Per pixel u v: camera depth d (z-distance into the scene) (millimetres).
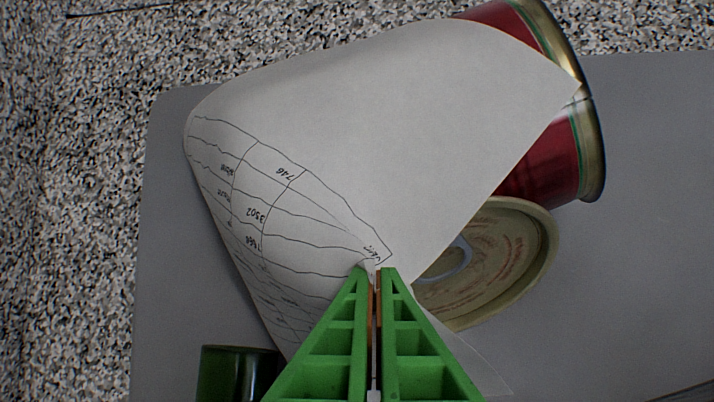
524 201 178
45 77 296
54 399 263
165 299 263
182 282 264
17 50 274
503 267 215
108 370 262
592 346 229
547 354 232
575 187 189
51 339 271
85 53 308
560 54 170
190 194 274
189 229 270
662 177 241
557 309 235
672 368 222
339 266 146
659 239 235
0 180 261
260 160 174
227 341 254
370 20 284
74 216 285
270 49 289
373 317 150
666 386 221
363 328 110
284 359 248
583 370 228
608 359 227
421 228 167
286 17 292
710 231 232
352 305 125
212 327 257
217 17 299
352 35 284
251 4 298
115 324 267
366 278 135
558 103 166
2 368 256
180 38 300
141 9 309
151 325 261
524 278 224
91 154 292
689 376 220
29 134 283
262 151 176
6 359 259
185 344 257
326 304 155
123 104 296
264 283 185
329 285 148
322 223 157
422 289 215
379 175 173
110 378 261
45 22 296
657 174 242
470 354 174
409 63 179
